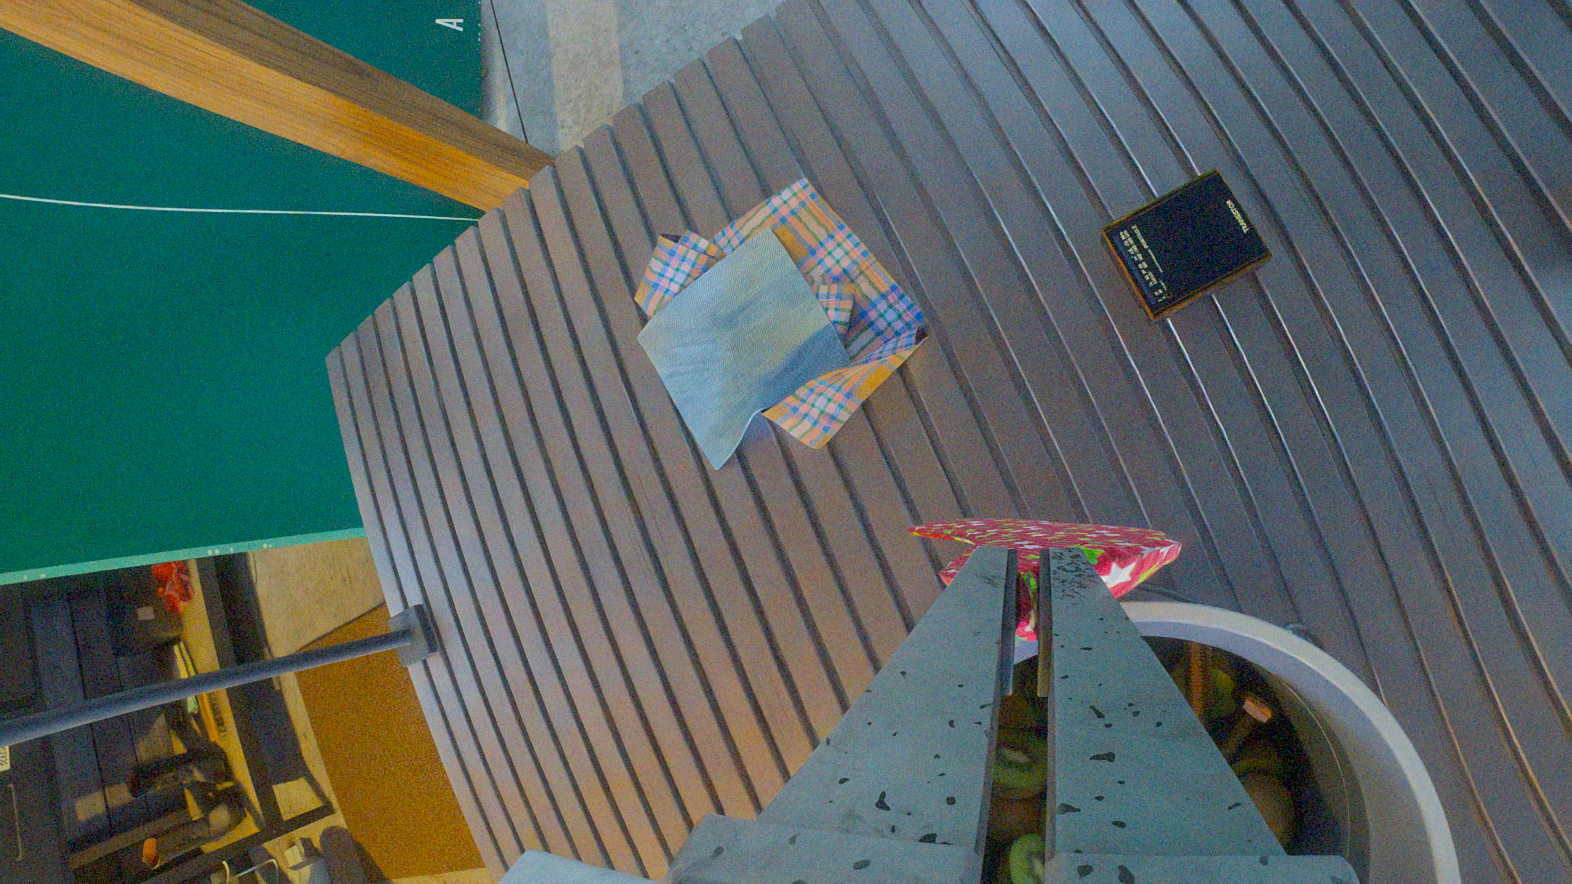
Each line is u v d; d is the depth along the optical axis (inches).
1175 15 20.07
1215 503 19.78
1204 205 18.92
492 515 29.08
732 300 24.85
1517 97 16.46
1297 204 18.89
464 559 30.08
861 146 23.79
